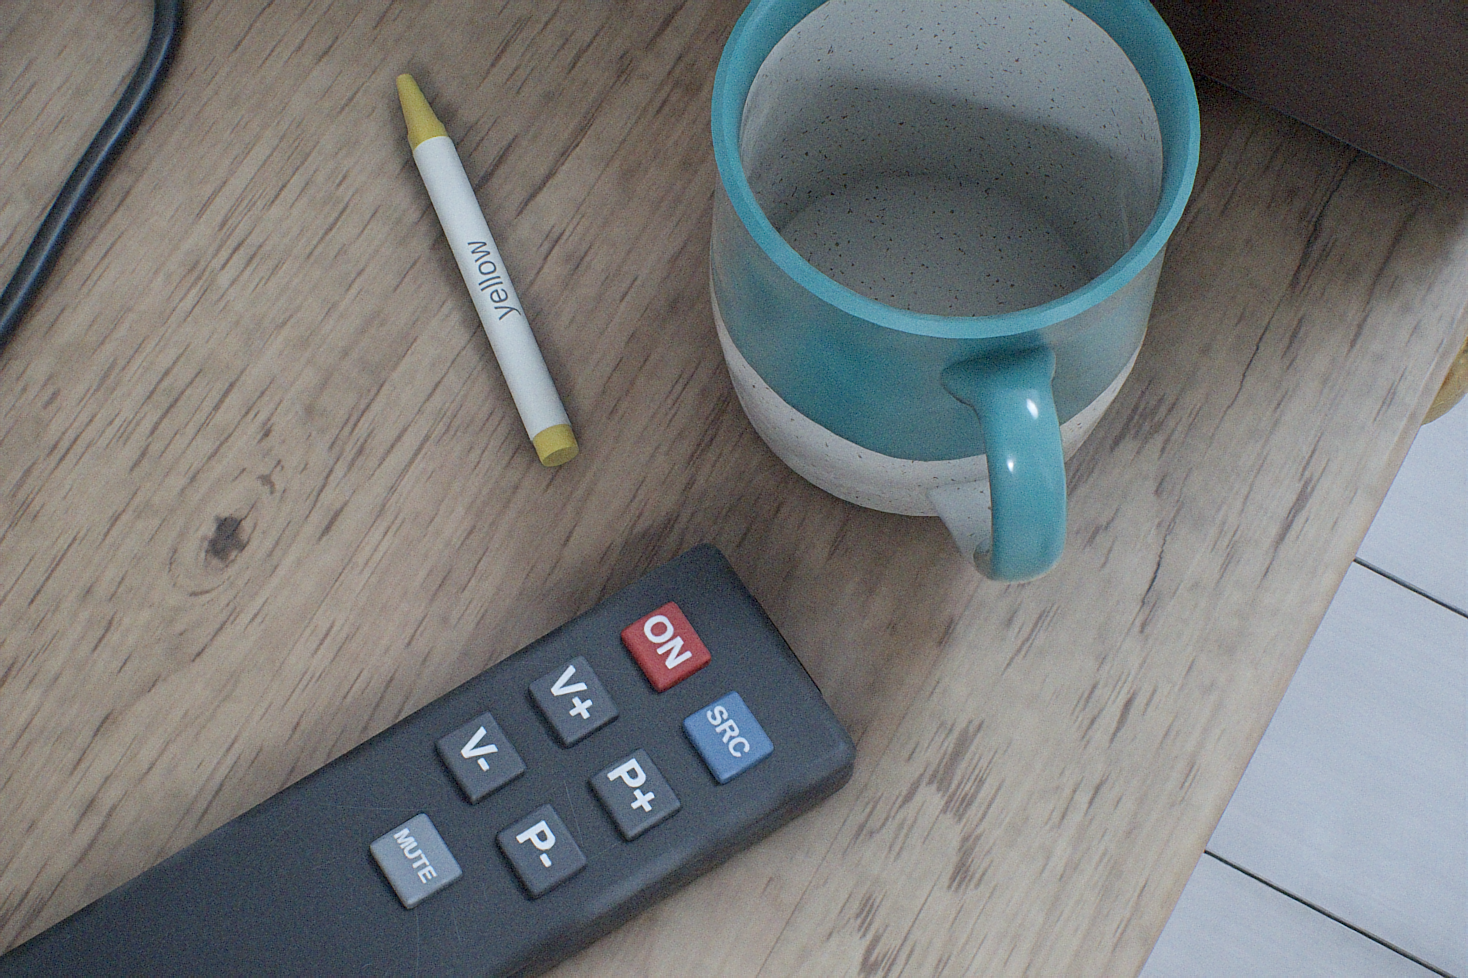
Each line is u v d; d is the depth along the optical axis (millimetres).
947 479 575
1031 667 593
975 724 588
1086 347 541
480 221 619
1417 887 1216
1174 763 585
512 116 638
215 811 579
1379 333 621
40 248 617
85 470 605
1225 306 623
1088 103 578
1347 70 598
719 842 560
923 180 625
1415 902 1214
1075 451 602
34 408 610
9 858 575
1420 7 568
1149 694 591
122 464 606
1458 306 624
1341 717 1243
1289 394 616
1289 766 1235
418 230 627
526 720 566
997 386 524
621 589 578
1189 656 594
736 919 572
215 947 548
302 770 582
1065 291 616
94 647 591
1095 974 569
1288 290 625
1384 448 612
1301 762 1236
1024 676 592
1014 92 594
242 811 579
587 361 616
